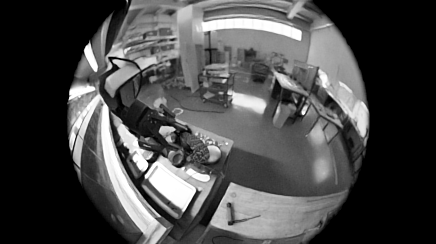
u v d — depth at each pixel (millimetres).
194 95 3026
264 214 241
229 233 188
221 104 2517
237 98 2812
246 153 1438
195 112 2297
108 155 168
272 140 1598
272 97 2895
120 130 637
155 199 272
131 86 114
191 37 2094
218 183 971
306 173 953
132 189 127
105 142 207
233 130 1830
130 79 95
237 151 1476
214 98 2478
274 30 4987
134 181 326
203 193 351
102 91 61
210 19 6407
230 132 1793
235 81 4093
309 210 145
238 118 2100
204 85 2315
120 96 105
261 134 1726
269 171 1158
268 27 5050
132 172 344
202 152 212
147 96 3367
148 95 3440
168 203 279
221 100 2390
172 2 2193
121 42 4148
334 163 767
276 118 1753
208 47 3614
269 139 1621
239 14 4916
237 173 1194
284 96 2415
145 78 4791
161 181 370
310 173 921
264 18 4392
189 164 464
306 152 1266
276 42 5785
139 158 451
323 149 1181
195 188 368
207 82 2443
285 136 1642
